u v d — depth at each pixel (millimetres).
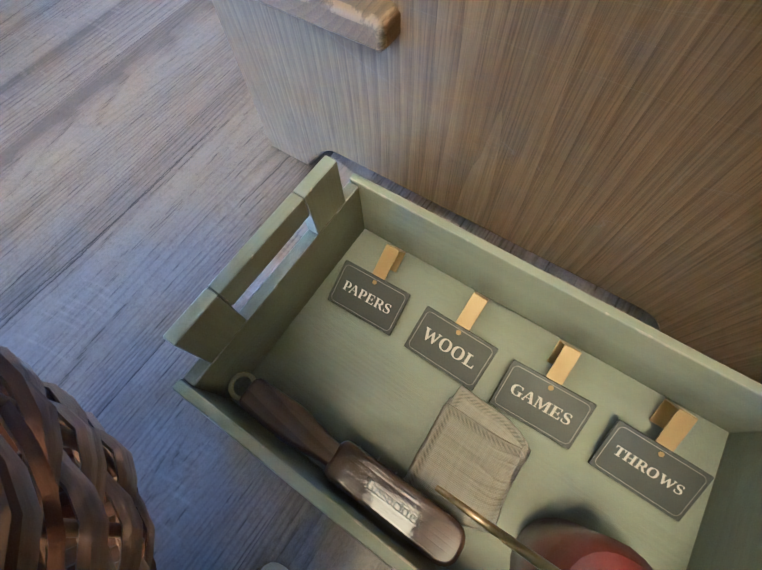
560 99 219
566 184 265
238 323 293
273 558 310
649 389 338
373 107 316
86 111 522
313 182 287
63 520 135
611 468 309
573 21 185
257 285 407
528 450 306
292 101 376
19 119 522
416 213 333
